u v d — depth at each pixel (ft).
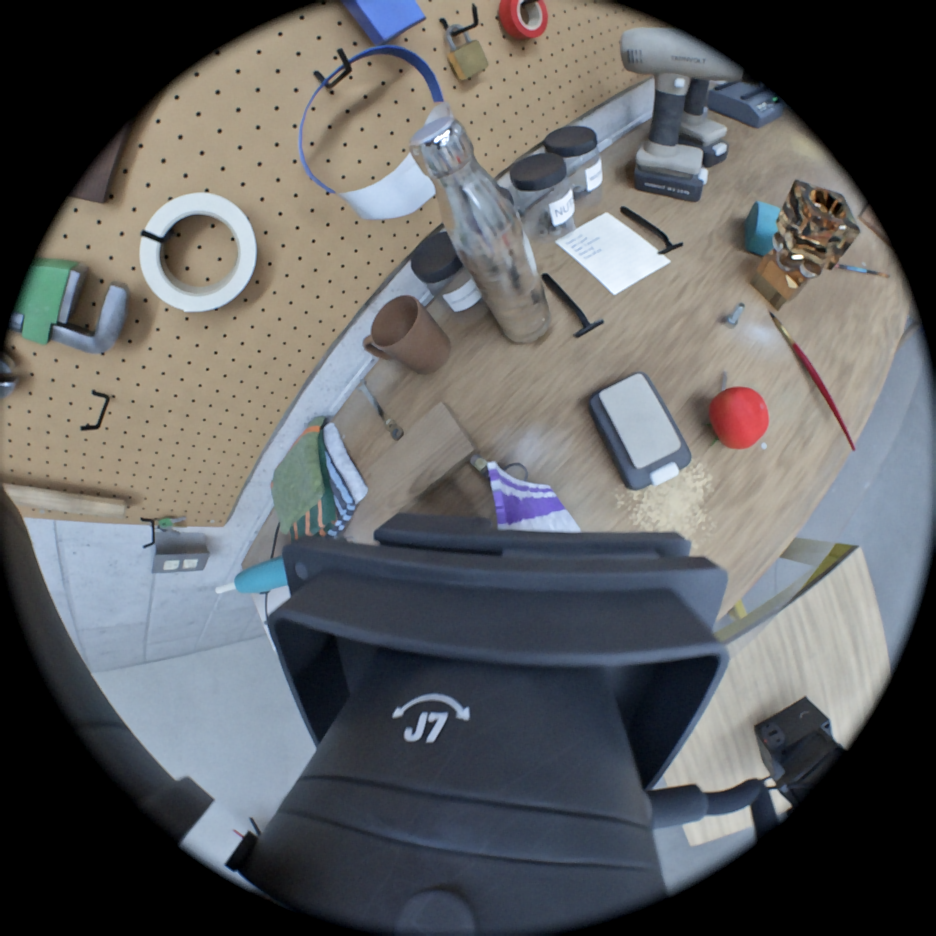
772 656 0.759
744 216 0.788
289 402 1.300
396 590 0.171
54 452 0.511
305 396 1.429
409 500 1.237
